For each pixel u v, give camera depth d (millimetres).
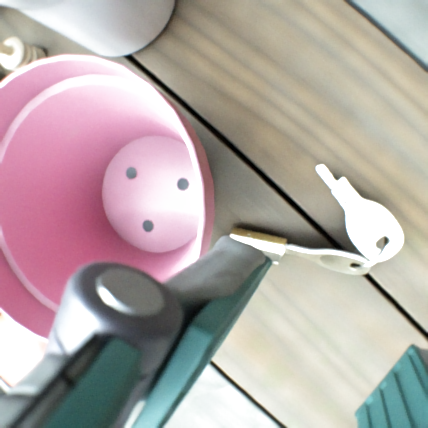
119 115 178
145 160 219
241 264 70
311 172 203
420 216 193
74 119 168
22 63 211
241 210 214
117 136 205
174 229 220
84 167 205
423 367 68
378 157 195
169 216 220
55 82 140
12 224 162
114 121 185
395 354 204
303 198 206
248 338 222
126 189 224
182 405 237
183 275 57
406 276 198
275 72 201
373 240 183
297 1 193
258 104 205
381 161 194
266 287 216
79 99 153
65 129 171
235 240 82
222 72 207
